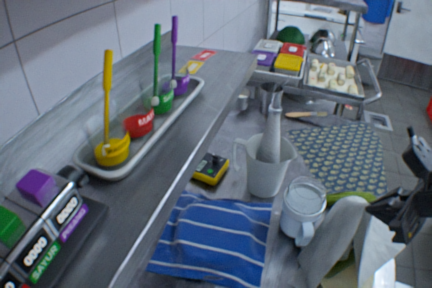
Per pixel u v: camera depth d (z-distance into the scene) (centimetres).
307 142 95.1
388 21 307.7
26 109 30.6
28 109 30.9
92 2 36.9
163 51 60.4
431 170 31.4
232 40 112.9
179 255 59.3
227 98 43.3
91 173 29.2
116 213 25.7
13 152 29.2
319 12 293.0
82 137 35.4
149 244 25.6
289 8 300.1
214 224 64.4
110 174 27.5
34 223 18.3
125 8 44.7
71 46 35.6
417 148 32.9
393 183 194.0
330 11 298.7
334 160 87.5
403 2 279.3
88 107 41.5
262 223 67.6
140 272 57.7
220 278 56.1
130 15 46.6
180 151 33.2
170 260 59.7
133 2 46.3
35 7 27.7
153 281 56.1
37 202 19.9
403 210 35.8
